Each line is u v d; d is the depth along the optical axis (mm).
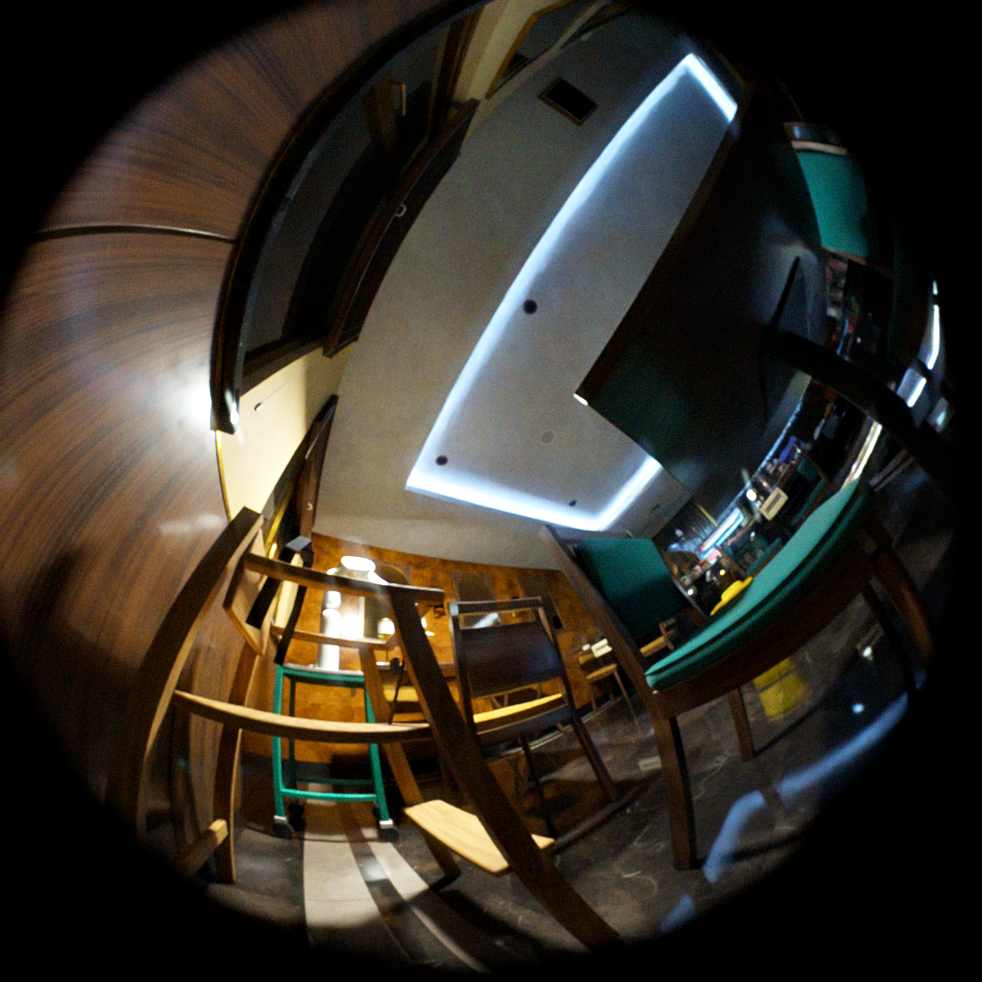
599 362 232
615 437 2905
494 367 2105
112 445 85
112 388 70
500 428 2505
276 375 550
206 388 250
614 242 1465
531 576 3803
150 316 89
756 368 248
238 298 223
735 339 209
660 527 4417
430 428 2085
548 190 1027
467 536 3065
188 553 264
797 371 278
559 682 685
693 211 112
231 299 215
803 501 1595
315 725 176
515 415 2446
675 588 523
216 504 368
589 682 2060
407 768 318
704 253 136
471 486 2897
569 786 473
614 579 457
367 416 1894
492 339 1945
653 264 1593
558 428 2646
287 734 132
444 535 2966
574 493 3384
